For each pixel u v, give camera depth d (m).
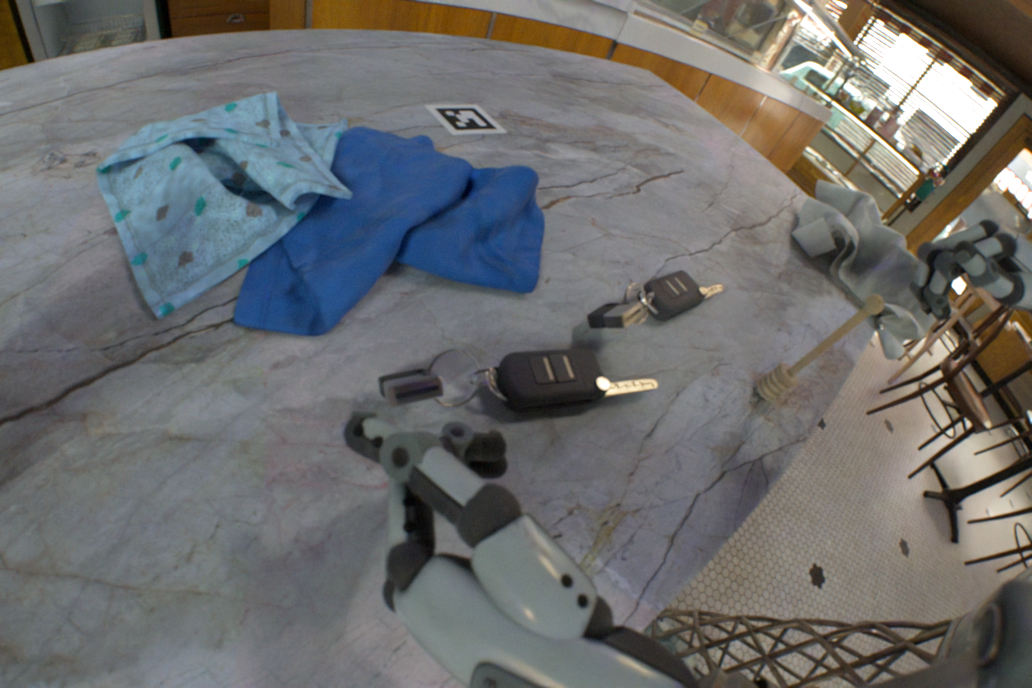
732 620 0.476
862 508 1.296
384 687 0.121
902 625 0.282
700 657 0.840
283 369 0.184
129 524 0.122
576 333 0.254
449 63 0.487
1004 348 2.540
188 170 0.204
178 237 0.195
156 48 0.343
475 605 0.088
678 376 0.259
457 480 0.105
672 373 0.259
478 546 0.096
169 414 0.152
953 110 2.644
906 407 1.870
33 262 0.163
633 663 0.079
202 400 0.162
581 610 0.087
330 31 0.471
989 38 1.919
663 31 1.048
